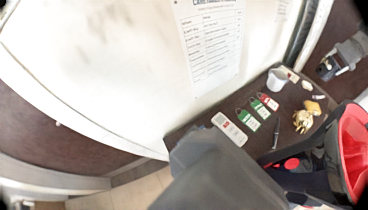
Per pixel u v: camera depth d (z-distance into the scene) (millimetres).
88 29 89
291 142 235
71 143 357
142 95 225
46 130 230
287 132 260
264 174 51
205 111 437
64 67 98
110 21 99
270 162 153
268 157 171
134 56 157
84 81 134
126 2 91
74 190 463
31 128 171
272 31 265
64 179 433
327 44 396
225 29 192
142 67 179
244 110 365
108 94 178
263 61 395
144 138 359
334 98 516
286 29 297
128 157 762
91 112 180
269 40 298
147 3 105
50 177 321
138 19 117
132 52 150
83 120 173
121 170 929
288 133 256
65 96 125
